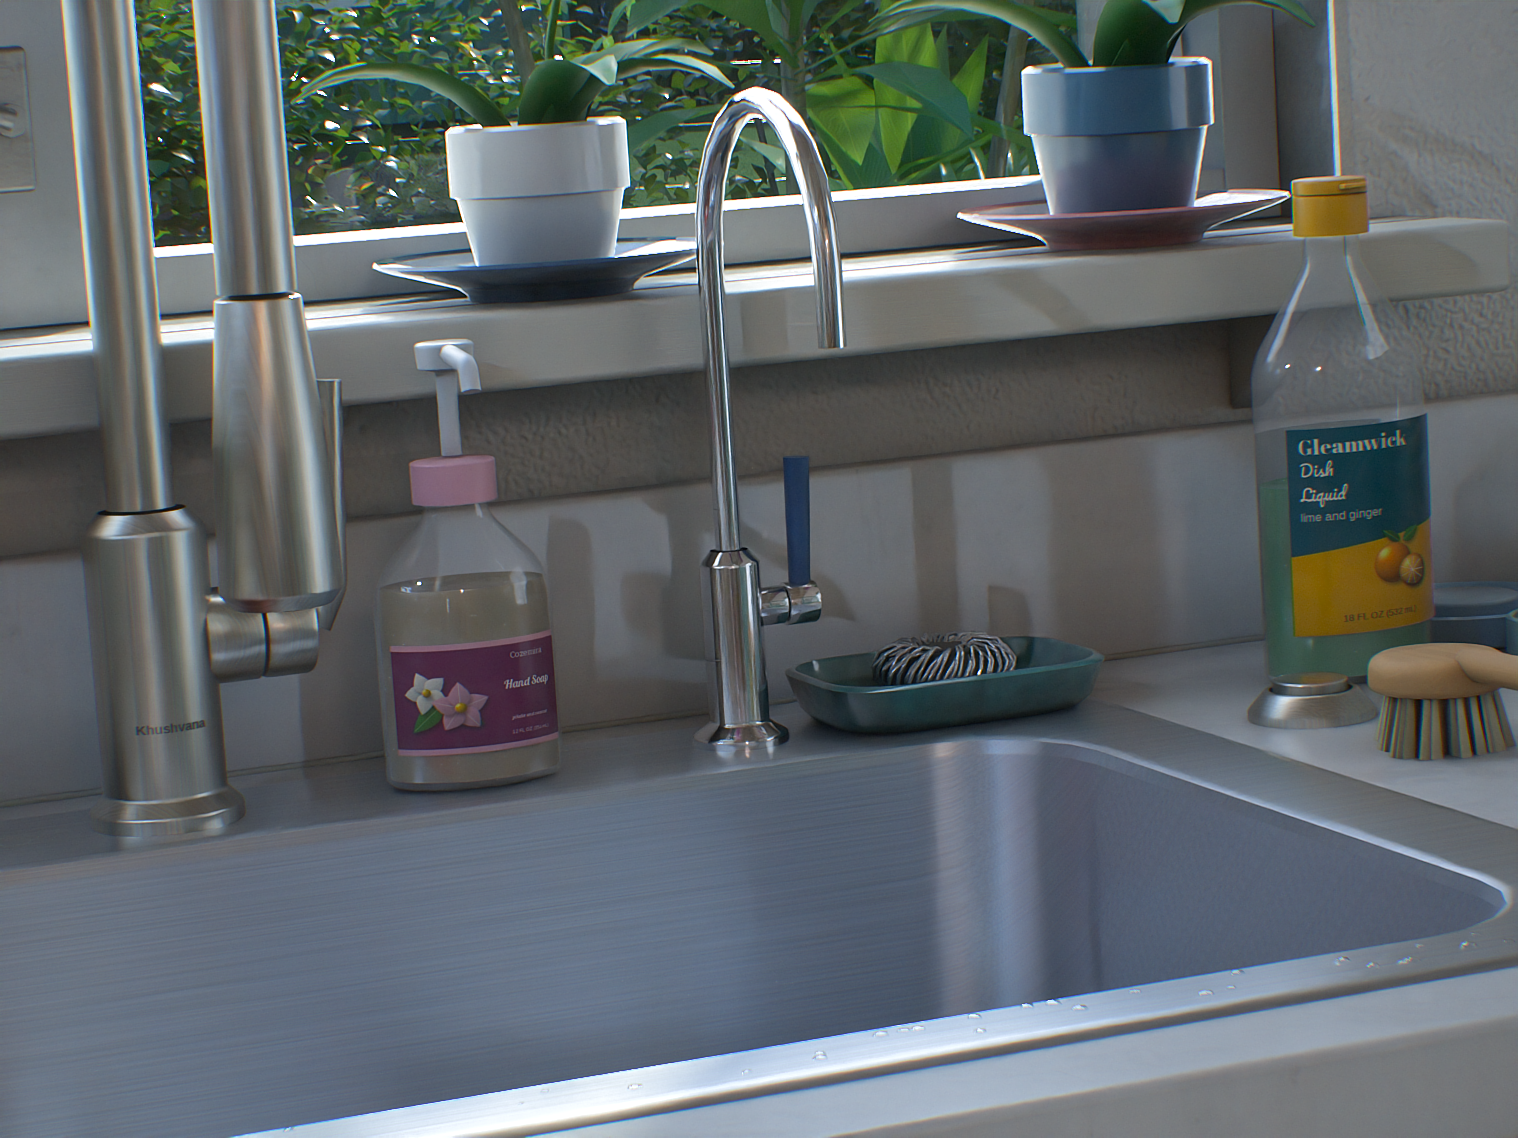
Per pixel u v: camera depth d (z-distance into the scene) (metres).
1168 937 1.492
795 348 1.605
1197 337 1.773
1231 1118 1.083
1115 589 1.750
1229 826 1.437
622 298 1.587
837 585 1.699
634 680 1.669
